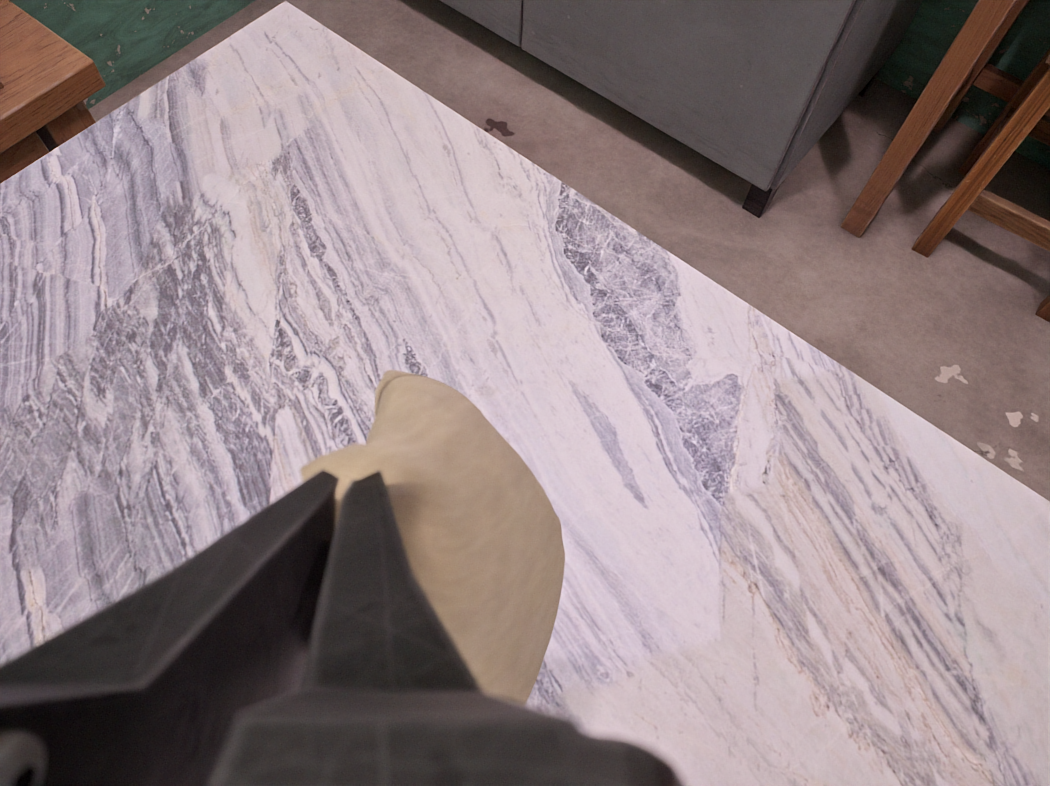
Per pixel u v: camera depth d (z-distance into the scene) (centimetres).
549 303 50.1
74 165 53.7
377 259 51.1
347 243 51.6
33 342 47.3
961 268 147.4
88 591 40.7
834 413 47.3
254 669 9.2
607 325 49.5
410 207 53.2
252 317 48.7
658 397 47.3
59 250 50.4
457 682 7.1
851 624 41.6
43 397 45.6
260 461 44.4
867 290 144.1
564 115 161.2
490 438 18.1
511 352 48.3
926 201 154.7
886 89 168.8
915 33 158.3
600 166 155.3
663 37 132.2
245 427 45.3
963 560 43.5
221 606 8.3
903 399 133.9
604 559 42.6
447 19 173.2
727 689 39.8
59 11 140.8
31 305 48.4
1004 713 39.9
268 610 9.4
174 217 52.0
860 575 42.8
